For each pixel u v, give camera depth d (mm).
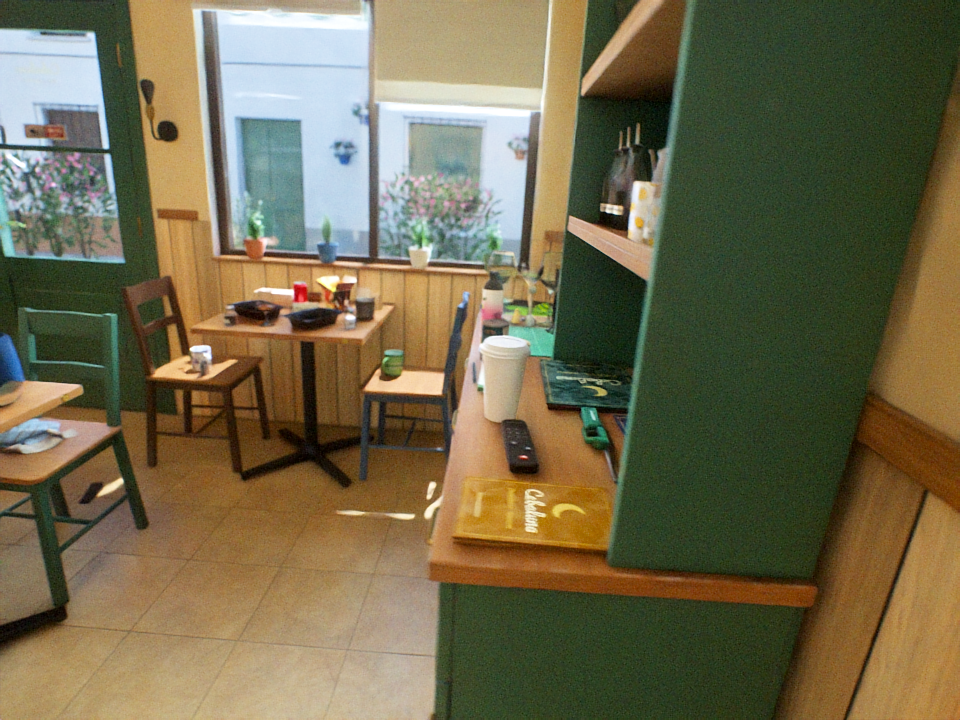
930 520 491
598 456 898
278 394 3032
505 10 2411
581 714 701
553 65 2483
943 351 489
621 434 986
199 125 2621
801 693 666
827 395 558
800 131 485
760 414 567
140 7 2475
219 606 1737
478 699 700
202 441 2802
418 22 2438
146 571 1868
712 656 665
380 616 1738
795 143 488
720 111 482
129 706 1390
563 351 1365
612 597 644
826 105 477
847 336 539
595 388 1177
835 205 502
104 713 1366
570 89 2511
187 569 1891
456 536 659
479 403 1091
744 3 456
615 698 691
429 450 2481
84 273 2867
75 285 2901
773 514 602
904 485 525
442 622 667
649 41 734
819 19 458
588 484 810
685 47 473
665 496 601
